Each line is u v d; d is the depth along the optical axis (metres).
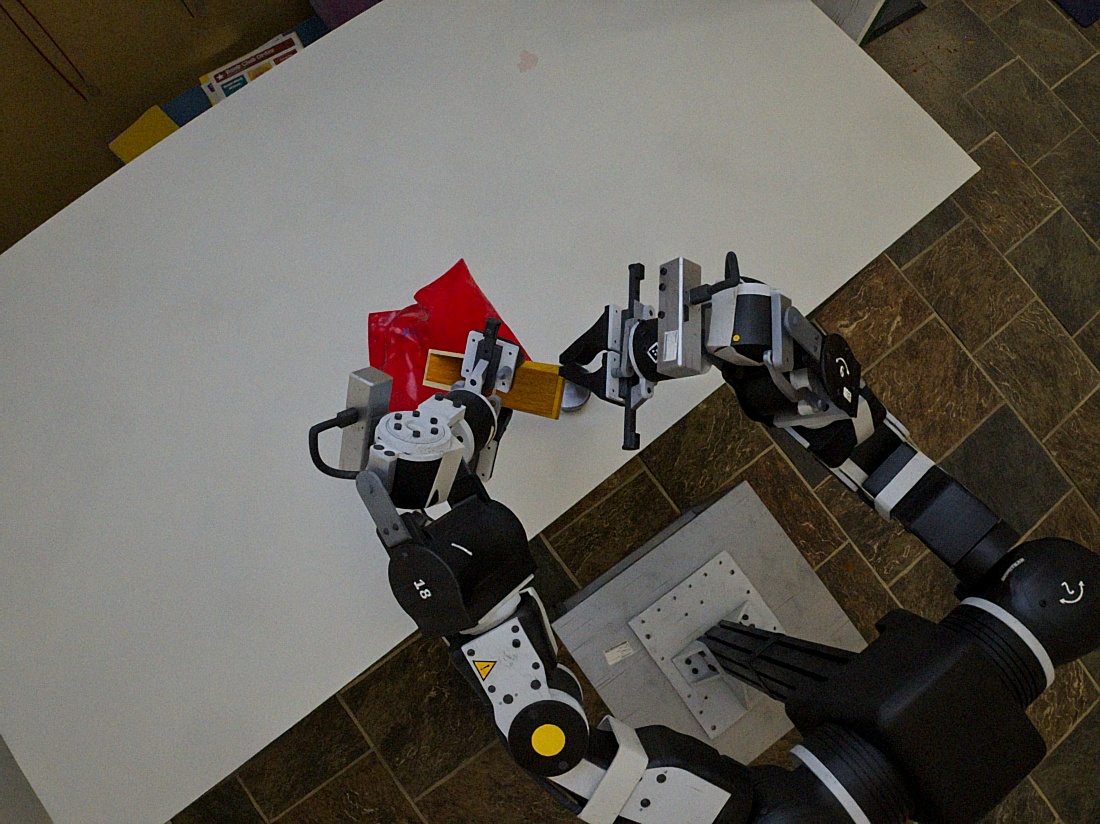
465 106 1.137
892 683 0.516
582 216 1.096
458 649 0.485
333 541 0.973
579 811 0.490
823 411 0.616
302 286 1.058
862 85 1.170
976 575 0.589
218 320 1.043
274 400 1.017
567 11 1.187
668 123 1.139
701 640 1.192
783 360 0.534
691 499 1.764
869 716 0.502
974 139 2.038
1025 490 1.790
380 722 1.624
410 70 1.151
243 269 1.062
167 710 0.913
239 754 0.904
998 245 1.954
